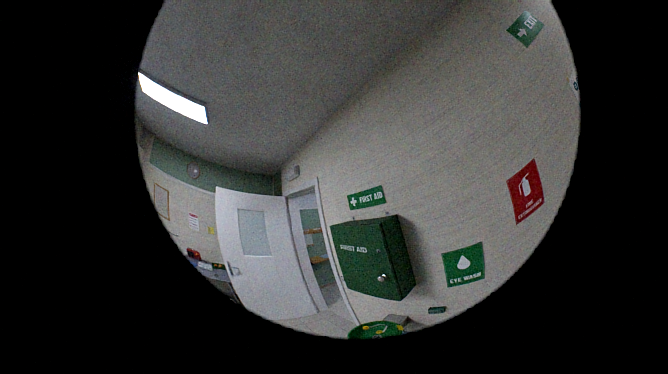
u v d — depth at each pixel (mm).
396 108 716
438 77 579
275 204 1344
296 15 494
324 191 943
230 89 661
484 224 234
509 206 188
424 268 289
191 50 319
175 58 251
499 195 243
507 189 226
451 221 340
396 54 808
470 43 468
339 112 1090
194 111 584
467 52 479
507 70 317
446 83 542
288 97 882
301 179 1268
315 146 1221
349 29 623
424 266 296
